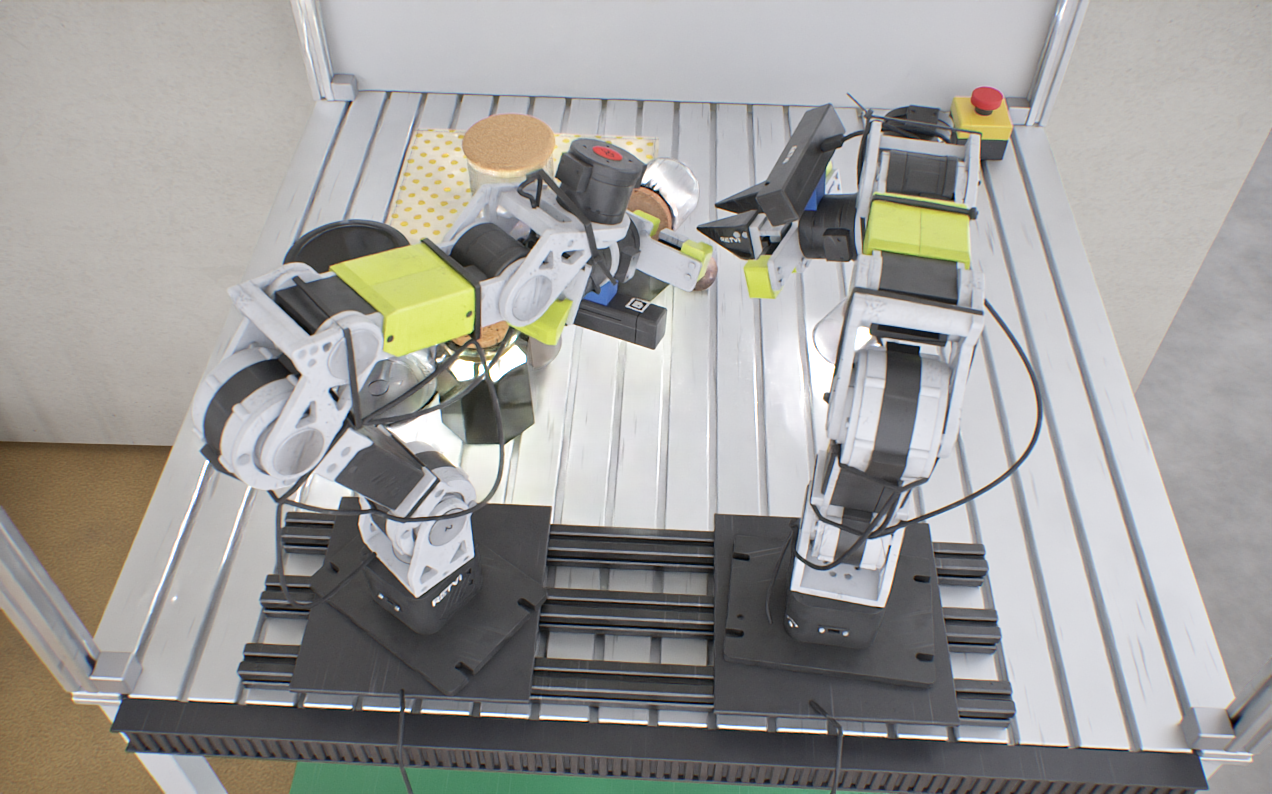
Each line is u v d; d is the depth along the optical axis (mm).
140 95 1671
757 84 1561
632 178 826
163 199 1817
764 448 1183
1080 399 1216
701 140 1527
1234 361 2754
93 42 1607
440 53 1551
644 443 1171
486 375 794
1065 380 1234
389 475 817
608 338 1273
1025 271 1353
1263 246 3043
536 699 968
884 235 736
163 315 2016
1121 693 996
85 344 2078
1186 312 2869
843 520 868
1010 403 1211
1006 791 959
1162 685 990
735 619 980
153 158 1757
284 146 1733
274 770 1841
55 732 1883
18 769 1840
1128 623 1032
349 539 1044
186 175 1780
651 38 1517
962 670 999
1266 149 3337
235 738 959
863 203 816
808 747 953
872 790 970
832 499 853
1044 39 1487
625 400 1211
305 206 1428
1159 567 1073
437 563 916
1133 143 1683
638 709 972
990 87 1475
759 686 947
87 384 2162
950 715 931
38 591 887
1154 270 1868
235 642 1013
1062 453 1167
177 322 2028
